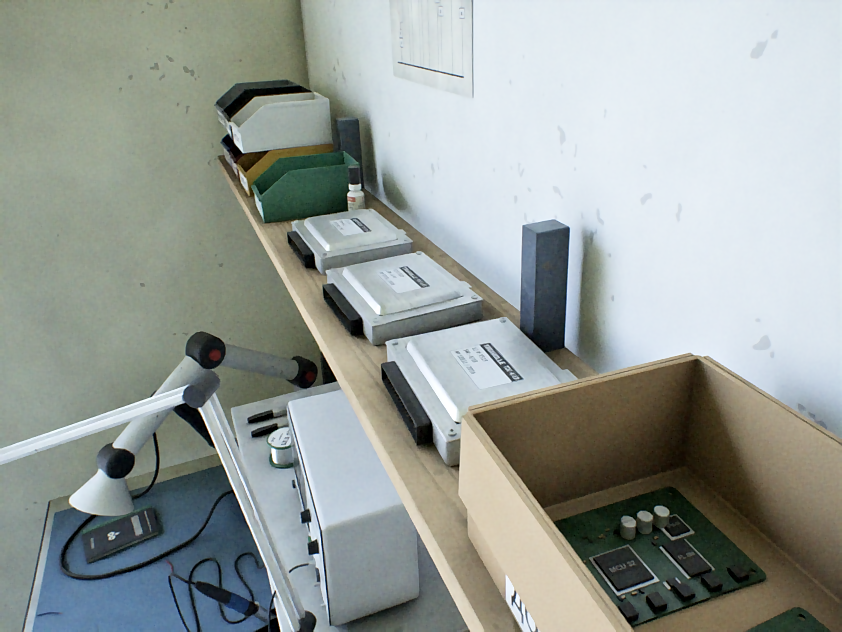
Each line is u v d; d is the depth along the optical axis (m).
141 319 1.715
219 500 1.563
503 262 0.840
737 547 0.436
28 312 1.613
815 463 0.399
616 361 0.651
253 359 1.646
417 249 0.976
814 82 0.417
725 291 0.508
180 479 1.766
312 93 1.349
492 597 0.415
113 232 1.623
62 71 1.482
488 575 0.430
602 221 0.633
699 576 0.416
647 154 0.561
